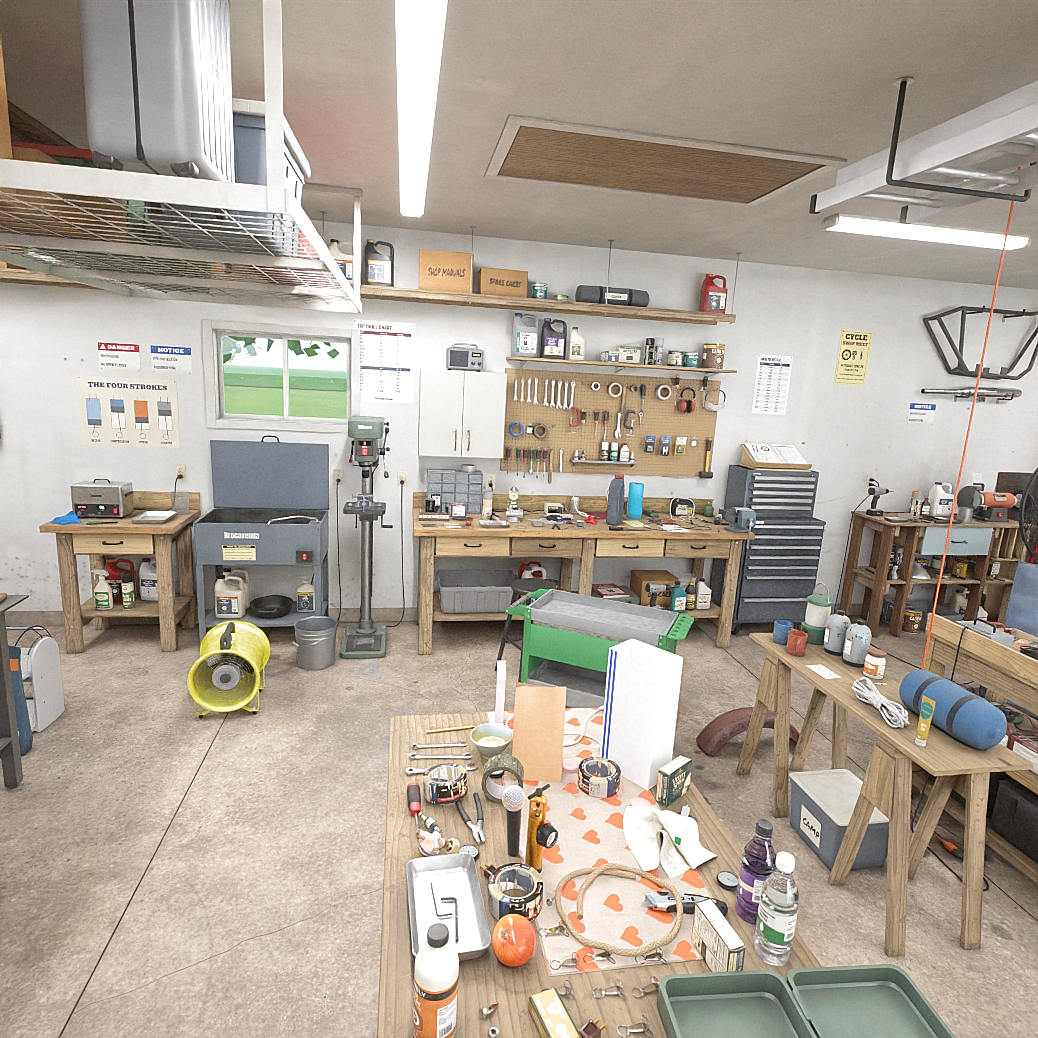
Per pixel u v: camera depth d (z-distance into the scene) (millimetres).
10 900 2282
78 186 1305
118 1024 1879
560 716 1691
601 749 1783
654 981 1148
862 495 5535
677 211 3636
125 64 1301
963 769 2091
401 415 4724
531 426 4872
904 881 2253
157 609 4349
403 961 1159
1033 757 2582
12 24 1969
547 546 4402
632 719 1695
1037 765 2566
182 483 4558
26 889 2332
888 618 5609
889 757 2248
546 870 1392
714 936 1158
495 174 3112
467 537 4332
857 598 5744
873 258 4567
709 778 3229
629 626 3206
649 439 5006
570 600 3499
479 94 2273
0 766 3013
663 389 5007
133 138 1330
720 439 5200
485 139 2700
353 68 2131
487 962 1167
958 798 2924
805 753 3300
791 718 3873
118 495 4169
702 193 3249
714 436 5162
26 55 2170
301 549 4285
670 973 1165
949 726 2239
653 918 1282
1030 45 1771
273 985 2024
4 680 2752
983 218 3437
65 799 2814
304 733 3425
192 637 4534
